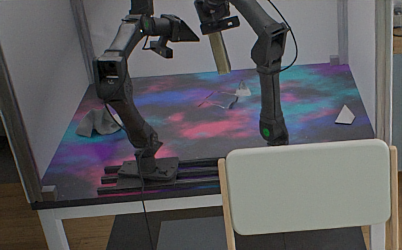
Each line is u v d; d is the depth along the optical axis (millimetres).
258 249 2933
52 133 2437
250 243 2974
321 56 3071
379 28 1966
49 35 2500
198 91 2872
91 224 3594
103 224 3588
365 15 2430
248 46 3017
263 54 2027
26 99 2206
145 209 2140
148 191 2185
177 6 2899
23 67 2205
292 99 2755
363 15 2478
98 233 3518
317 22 2990
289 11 2953
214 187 2189
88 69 2964
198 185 2192
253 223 1619
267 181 1583
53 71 2510
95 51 2967
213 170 2247
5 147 4422
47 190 2148
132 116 2048
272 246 2947
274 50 2050
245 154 1556
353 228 3035
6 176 4088
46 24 2477
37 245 3451
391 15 1950
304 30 3003
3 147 4424
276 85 2118
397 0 3558
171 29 2201
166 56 2193
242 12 2030
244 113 2661
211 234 2783
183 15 2921
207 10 2164
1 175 4101
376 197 1615
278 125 2193
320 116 2605
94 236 3496
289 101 2740
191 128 2568
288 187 1592
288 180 1585
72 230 3553
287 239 2986
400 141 3534
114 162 2364
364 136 2444
